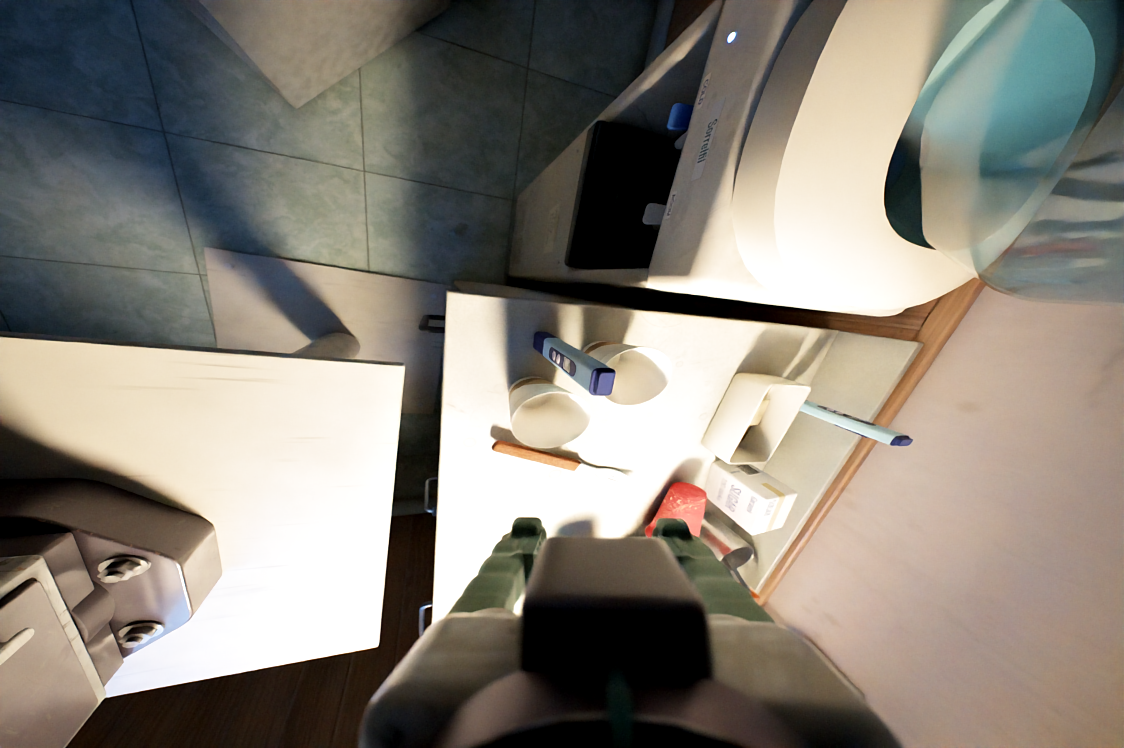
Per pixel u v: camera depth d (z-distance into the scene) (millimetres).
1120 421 290
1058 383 319
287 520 318
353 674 813
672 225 329
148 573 255
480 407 363
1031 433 333
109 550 239
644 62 990
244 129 819
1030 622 330
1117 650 288
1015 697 336
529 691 51
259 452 282
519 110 956
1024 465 336
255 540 318
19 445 233
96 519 239
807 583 525
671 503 488
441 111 909
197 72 758
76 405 232
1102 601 295
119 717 695
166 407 248
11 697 192
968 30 213
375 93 856
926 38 196
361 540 353
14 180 752
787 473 532
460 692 60
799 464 515
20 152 737
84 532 230
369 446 308
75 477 251
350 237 976
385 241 1005
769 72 240
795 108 217
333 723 723
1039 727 323
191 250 889
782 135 225
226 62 764
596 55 951
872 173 224
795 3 225
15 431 229
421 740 54
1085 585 303
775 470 551
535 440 317
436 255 1060
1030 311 336
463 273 1106
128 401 240
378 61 833
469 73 891
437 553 441
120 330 921
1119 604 287
